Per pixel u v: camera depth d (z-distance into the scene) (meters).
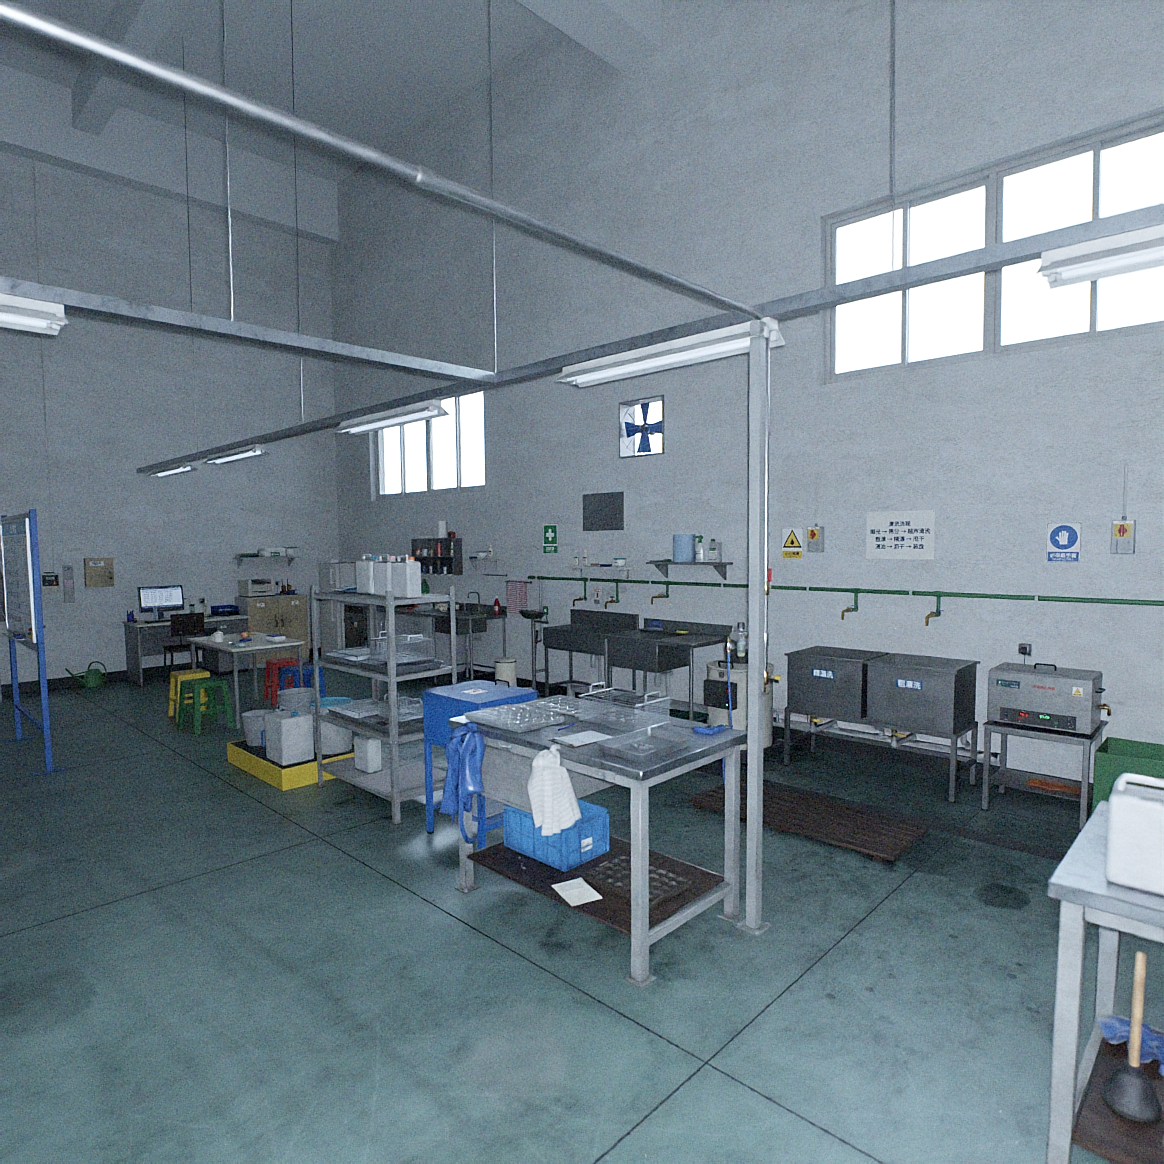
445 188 1.875
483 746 3.315
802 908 3.345
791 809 4.458
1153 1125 1.838
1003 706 4.420
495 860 3.482
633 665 6.409
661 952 3.002
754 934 3.124
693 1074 2.305
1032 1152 1.977
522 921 3.262
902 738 5.117
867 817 4.311
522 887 3.585
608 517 7.312
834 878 3.637
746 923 3.190
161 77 1.396
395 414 4.966
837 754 5.731
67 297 2.726
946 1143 2.017
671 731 3.097
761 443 3.023
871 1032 2.489
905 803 4.652
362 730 4.617
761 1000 2.677
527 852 3.521
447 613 8.797
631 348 3.510
